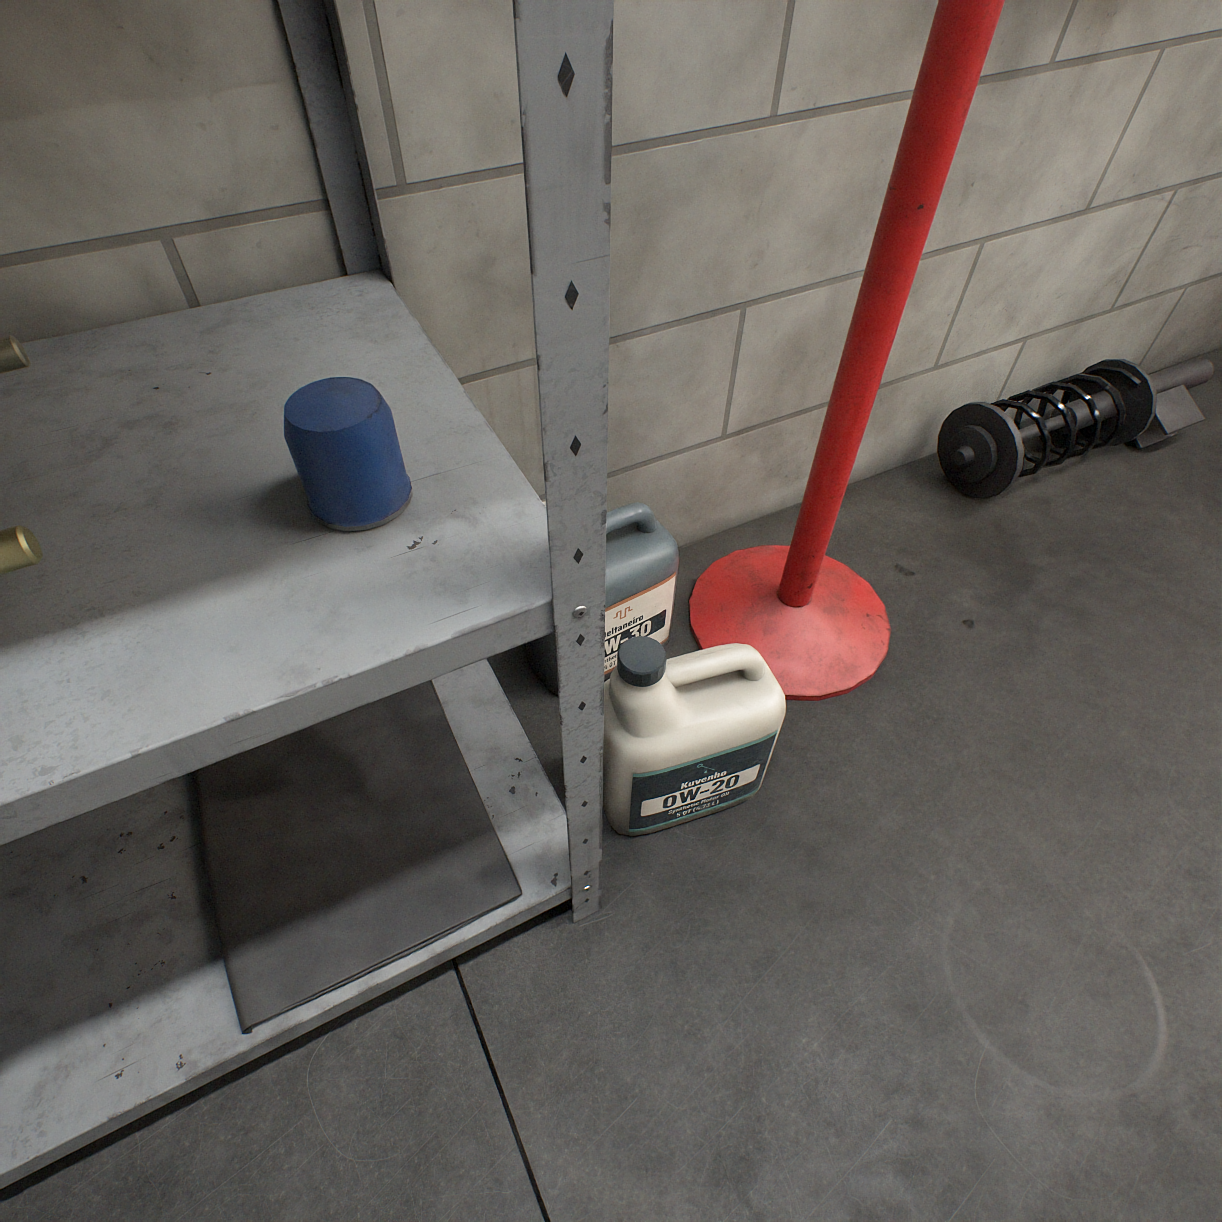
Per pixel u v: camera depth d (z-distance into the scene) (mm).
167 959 748
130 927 768
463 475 527
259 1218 700
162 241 638
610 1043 791
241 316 665
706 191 836
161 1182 717
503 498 512
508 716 930
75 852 818
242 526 493
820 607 1114
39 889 793
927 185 677
